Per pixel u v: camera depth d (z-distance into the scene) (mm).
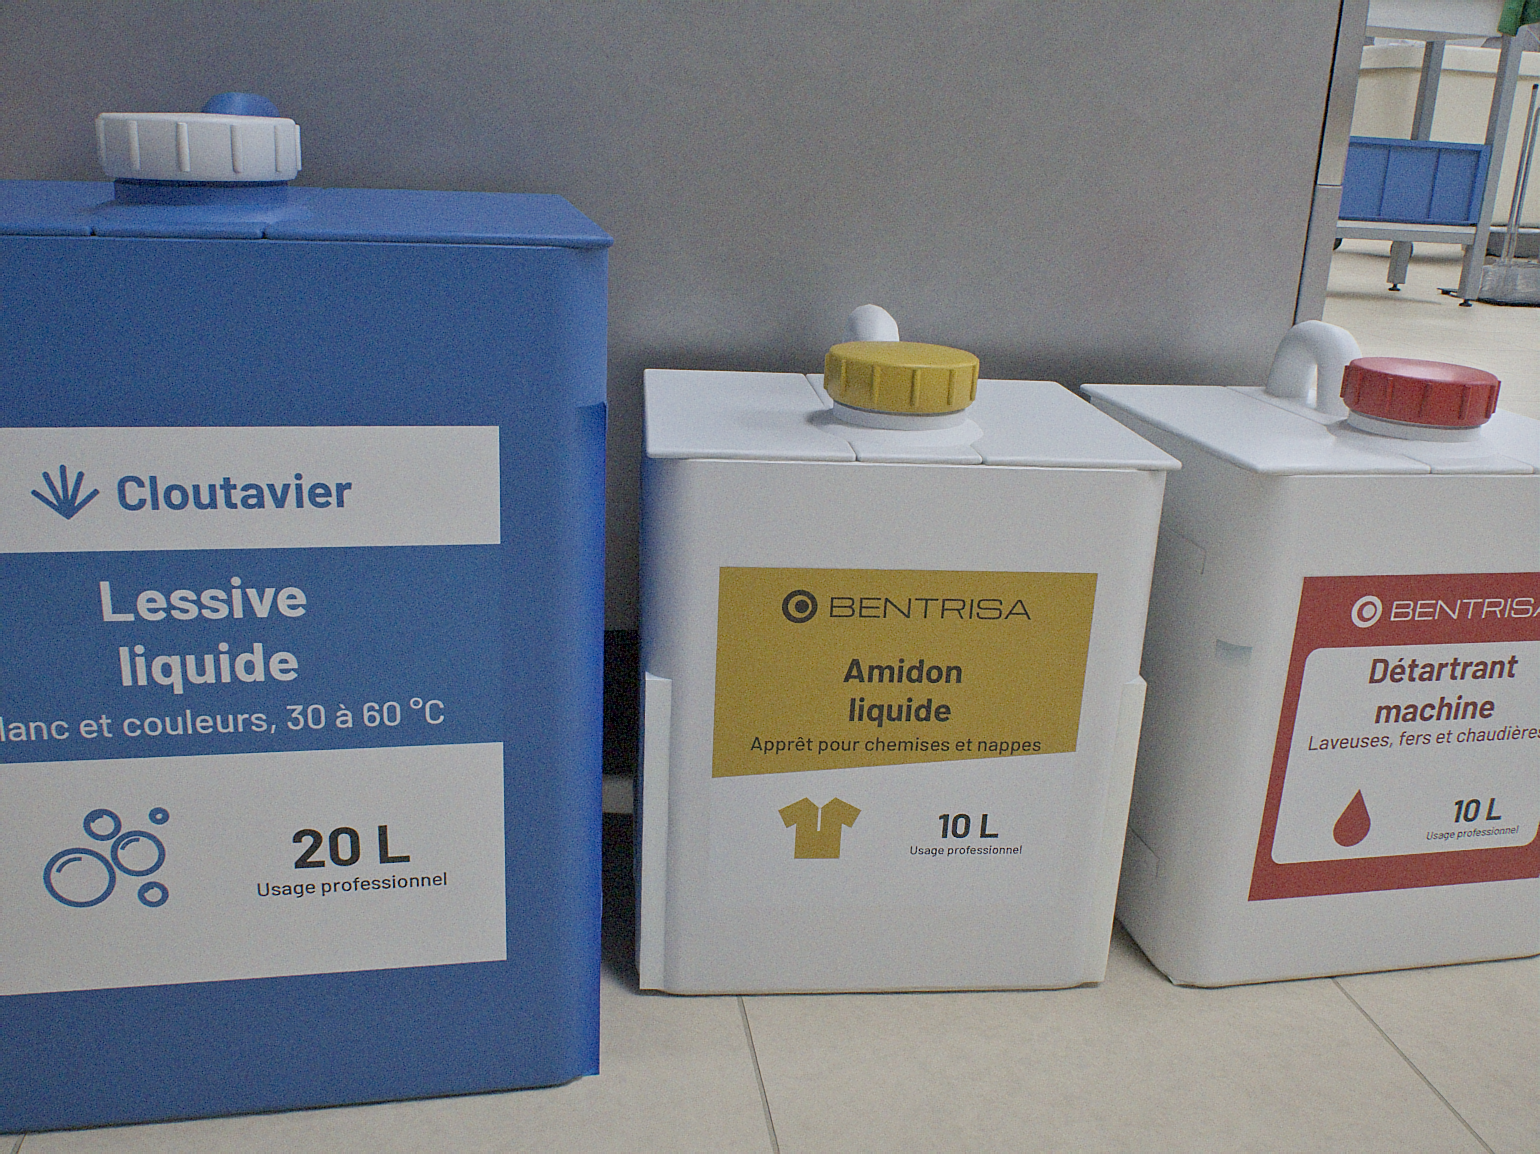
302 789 525
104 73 701
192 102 712
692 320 788
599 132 749
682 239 773
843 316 801
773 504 587
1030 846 649
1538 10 2239
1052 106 783
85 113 705
